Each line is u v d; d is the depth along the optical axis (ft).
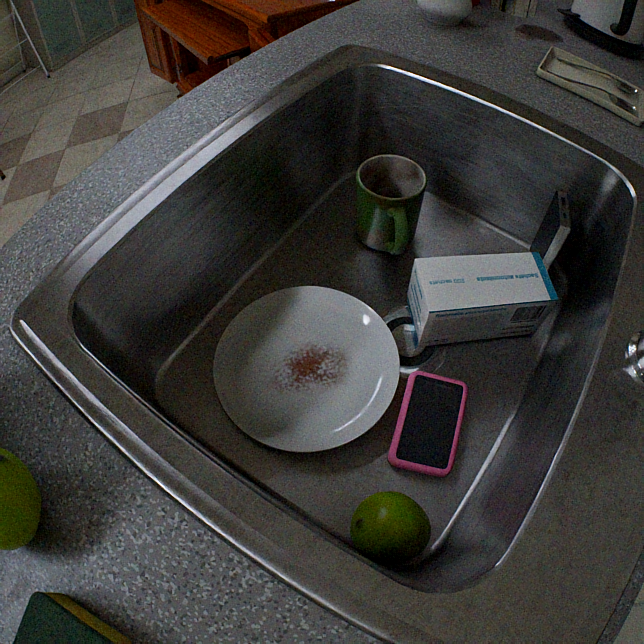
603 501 0.828
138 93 6.947
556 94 1.650
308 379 1.588
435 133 1.801
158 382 1.598
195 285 1.601
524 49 1.881
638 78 1.874
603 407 0.943
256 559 0.797
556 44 1.970
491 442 1.478
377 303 1.765
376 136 1.985
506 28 2.022
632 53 1.977
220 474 0.890
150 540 0.818
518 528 0.832
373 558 1.162
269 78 1.647
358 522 1.185
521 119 1.519
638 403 0.941
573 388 1.057
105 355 1.249
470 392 1.575
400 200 1.619
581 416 0.935
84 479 0.878
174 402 1.564
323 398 1.552
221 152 1.395
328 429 1.482
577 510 0.824
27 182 5.879
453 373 1.613
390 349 1.600
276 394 1.560
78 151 6.162
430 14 1.922
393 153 2.011
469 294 1.480
